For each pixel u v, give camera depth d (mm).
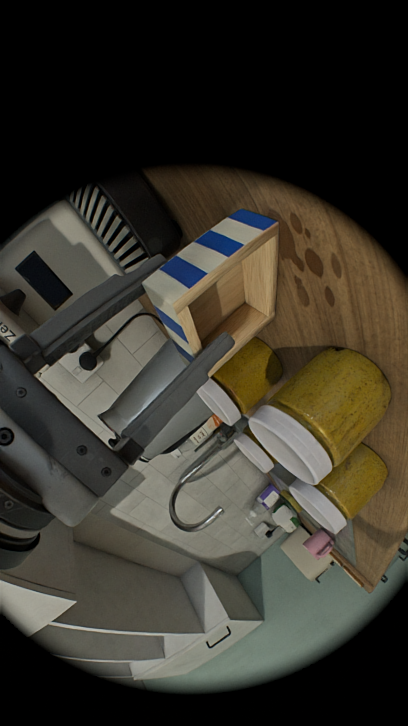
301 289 145
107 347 558
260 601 1320
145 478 790
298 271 136
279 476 814
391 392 143
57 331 110
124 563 919
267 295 165
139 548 955
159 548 1011
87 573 717
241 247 115
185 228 190
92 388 587
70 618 536
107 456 108
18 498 85
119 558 918
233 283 169
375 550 431
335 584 1160
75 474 102
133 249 266
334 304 133
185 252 125
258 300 178
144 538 939
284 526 1116
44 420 98
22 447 93
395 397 143
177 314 123
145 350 601
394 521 269
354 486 204
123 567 893
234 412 242
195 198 149
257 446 300
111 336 551
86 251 252
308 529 1262
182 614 945
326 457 138
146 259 194
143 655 868
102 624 601
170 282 120
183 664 1054
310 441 136
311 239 111
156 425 128
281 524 1123
